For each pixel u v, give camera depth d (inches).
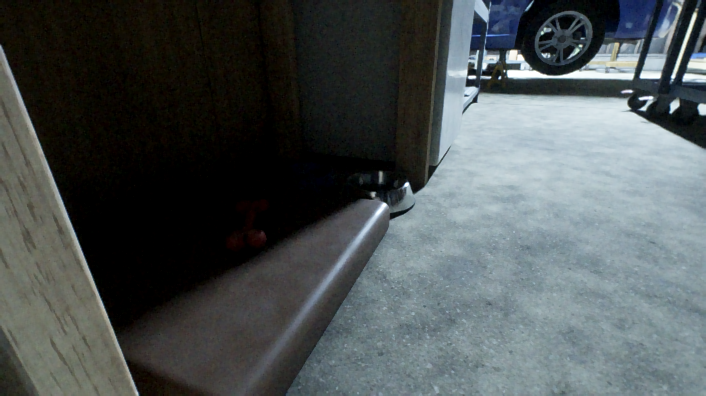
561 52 118.25
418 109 33.63
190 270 18.17
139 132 26.91
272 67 38.71
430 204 32.17
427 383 14.82
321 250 19.86
